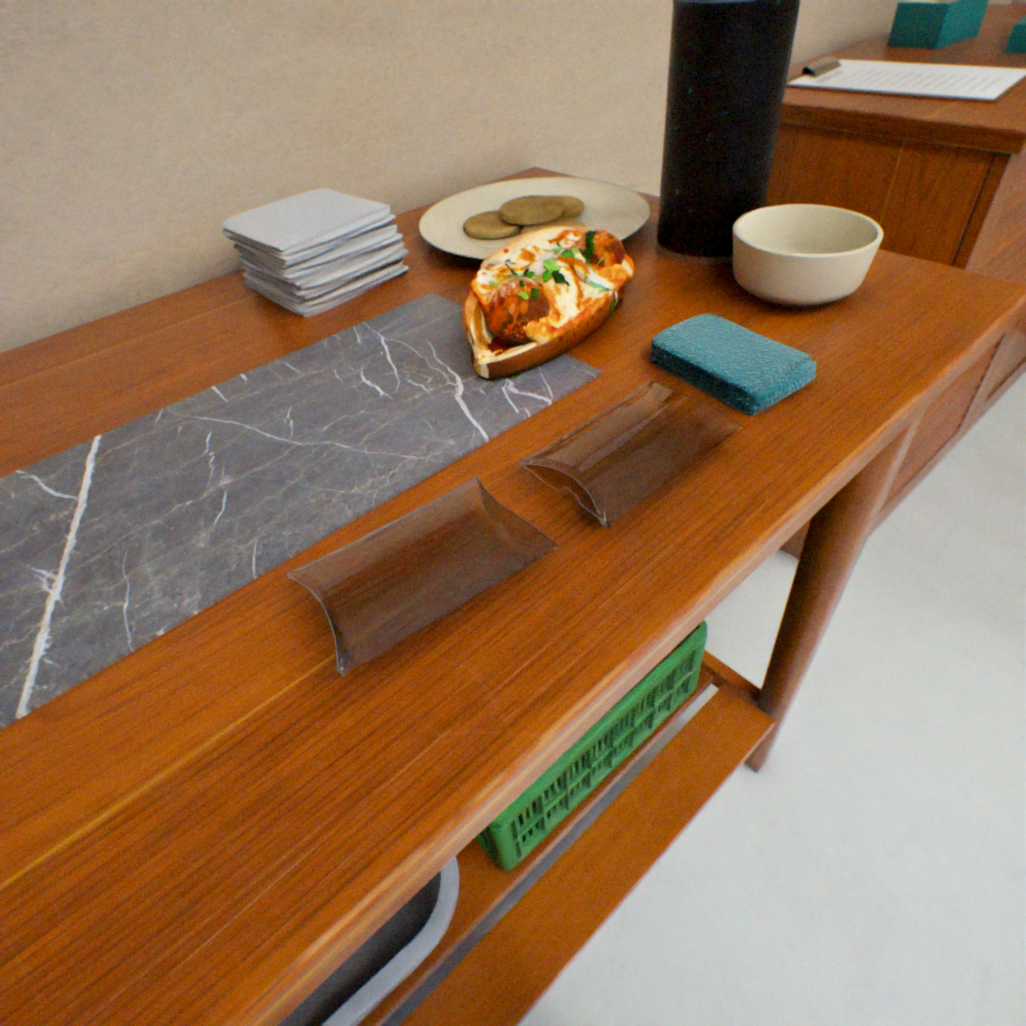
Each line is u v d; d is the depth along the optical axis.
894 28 1.215
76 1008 0.219
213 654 0.323
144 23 0.561
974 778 1.086
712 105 0.534
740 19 0.492
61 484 0.431
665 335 0.483
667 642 0.325
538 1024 0.887
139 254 0.640
